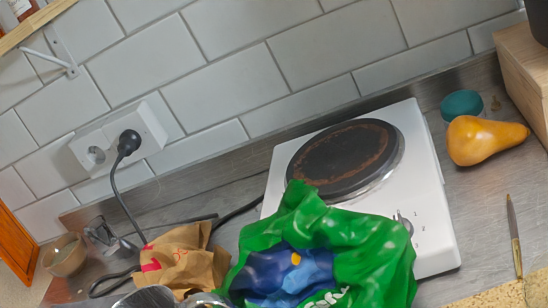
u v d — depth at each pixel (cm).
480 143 56.6
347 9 70.3
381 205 52.2
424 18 69.7
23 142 89.0
